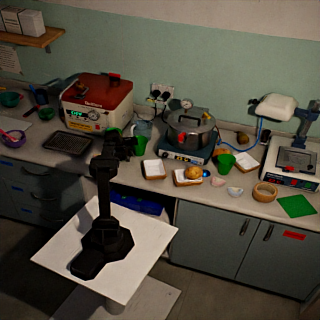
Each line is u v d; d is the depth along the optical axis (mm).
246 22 1603
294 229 1626
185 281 2262
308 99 1775
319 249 1677
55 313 2086
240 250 1885
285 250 1764
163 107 2082
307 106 1804
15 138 1875
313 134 1913
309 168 1618
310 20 1523
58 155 1847
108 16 1774
